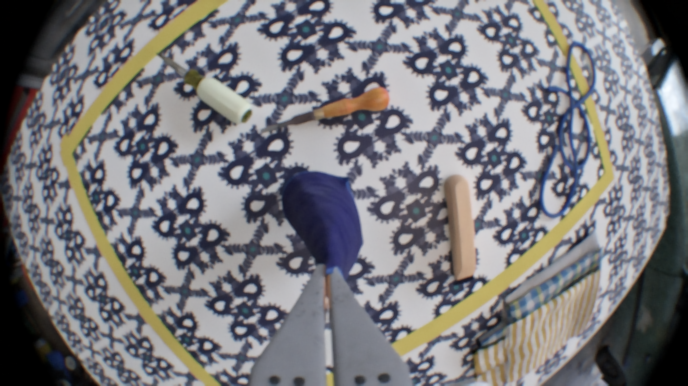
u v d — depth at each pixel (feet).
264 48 1.067
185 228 1.138
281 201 1.059
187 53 1.028
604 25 1.196
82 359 1.164
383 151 1.177
